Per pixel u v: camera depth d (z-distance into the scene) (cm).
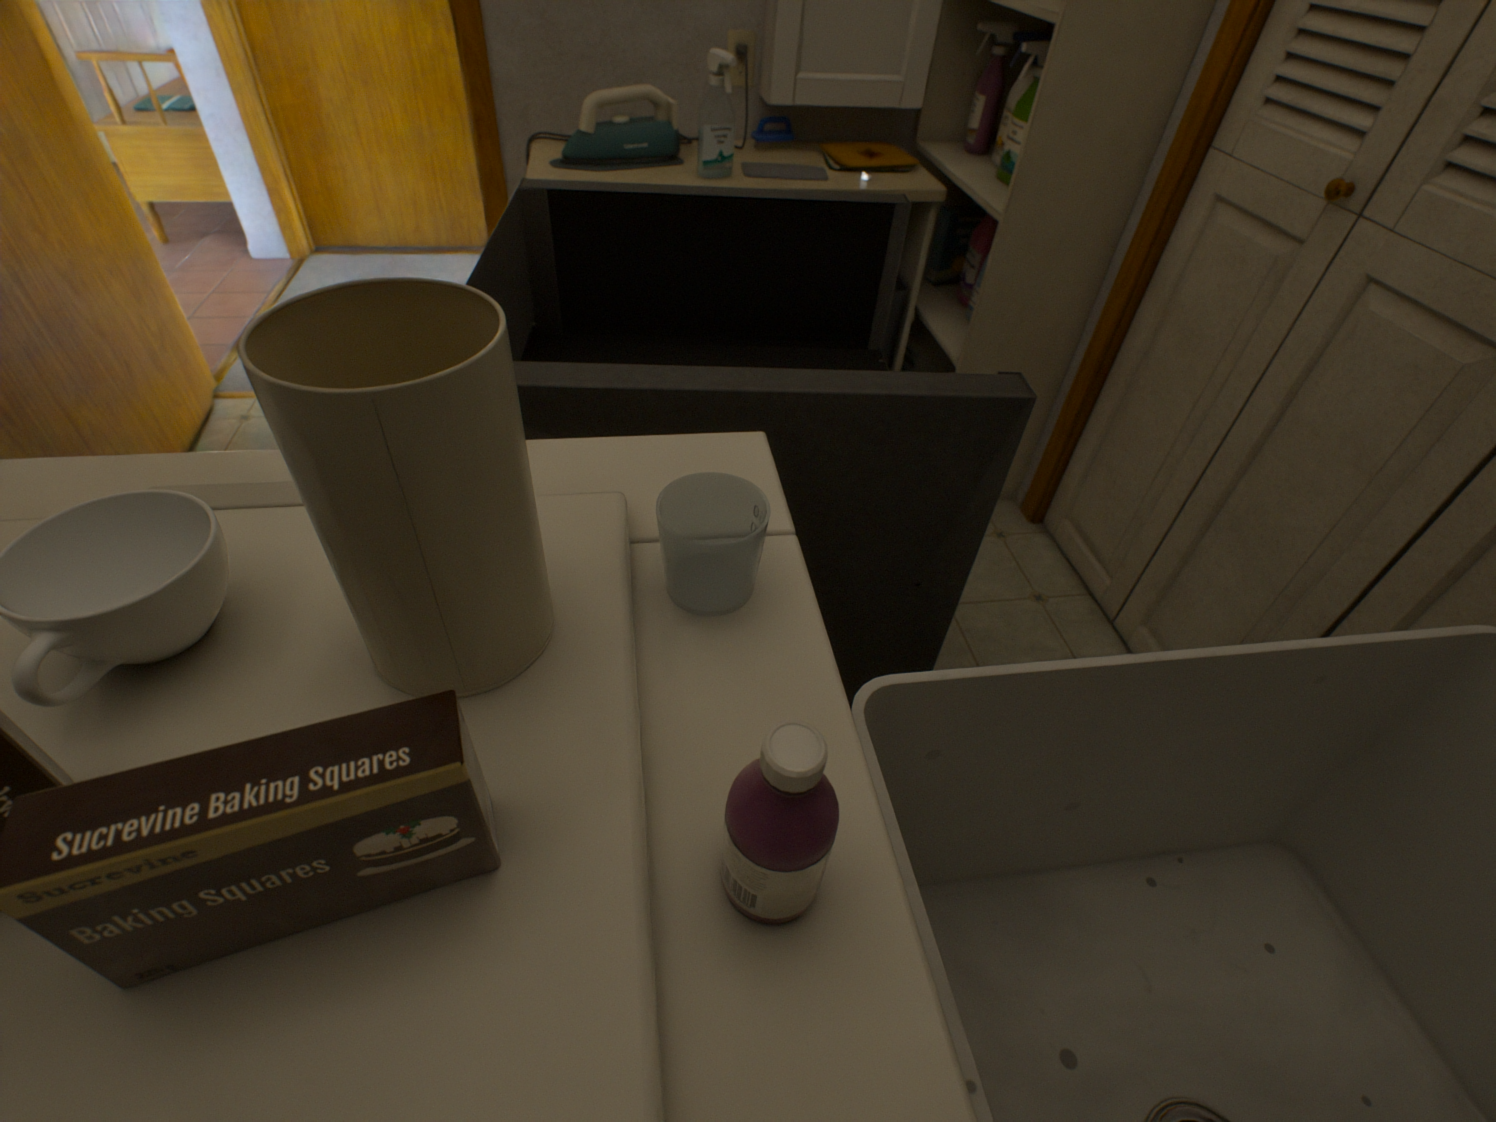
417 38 263.3
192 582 36.0
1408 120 102.1
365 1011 27.7
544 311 122.8
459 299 33.4
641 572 48.4
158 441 186.4
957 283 209.0
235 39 251.0
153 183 287.2
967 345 170.3
